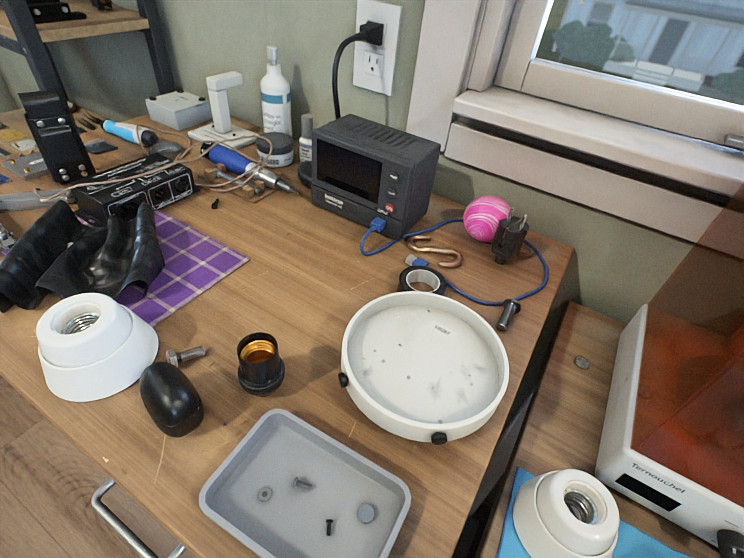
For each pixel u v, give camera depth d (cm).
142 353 35.6
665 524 39.5
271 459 31.5
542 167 54.2
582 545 33.0
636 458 36.8
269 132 67.9
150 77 90.2
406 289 45.0
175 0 74.3
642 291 57.8
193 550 26.9
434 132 59.7
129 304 41.6
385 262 51.2
